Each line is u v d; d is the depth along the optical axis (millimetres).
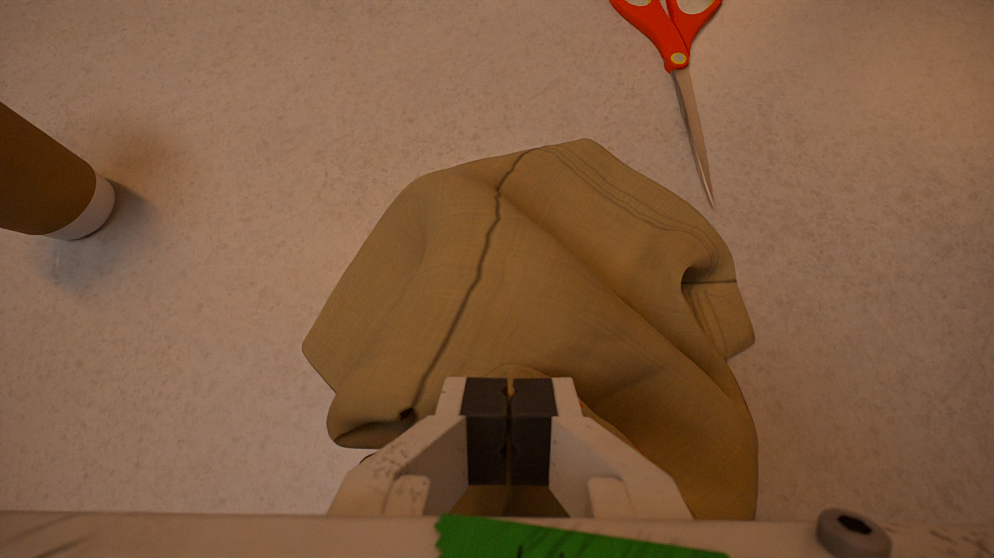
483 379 92
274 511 184
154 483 190
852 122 233
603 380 131
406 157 240
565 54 259
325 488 186
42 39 285
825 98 239
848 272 206
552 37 264
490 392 87
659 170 230
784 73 246
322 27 276
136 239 232
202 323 214
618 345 130
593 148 228
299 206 233
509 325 120
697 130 230
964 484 175
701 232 204
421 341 119
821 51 250
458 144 242
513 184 206
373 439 131
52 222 211
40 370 210
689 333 174
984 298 199
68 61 278
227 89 263
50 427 201
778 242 213
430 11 276
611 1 267
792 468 180
